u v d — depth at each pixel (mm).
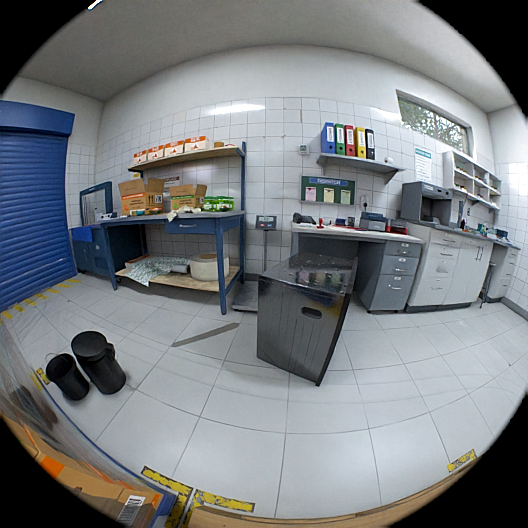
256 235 1925
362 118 1336
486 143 802
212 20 705
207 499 195
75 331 882
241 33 958
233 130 1625
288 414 603
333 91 1295
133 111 1671
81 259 1823
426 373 625
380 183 1520
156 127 1716
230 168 1759
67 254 1734
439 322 1043
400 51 675
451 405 339
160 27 628
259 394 723
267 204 1810
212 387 750
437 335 901
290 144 1584
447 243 999
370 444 367
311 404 646
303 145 1542
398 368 743
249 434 505
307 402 660
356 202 1636
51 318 896
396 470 195
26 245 1013
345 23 598
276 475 315
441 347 769
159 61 1209
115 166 1965
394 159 1399
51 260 1442
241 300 1527
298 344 783
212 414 592
